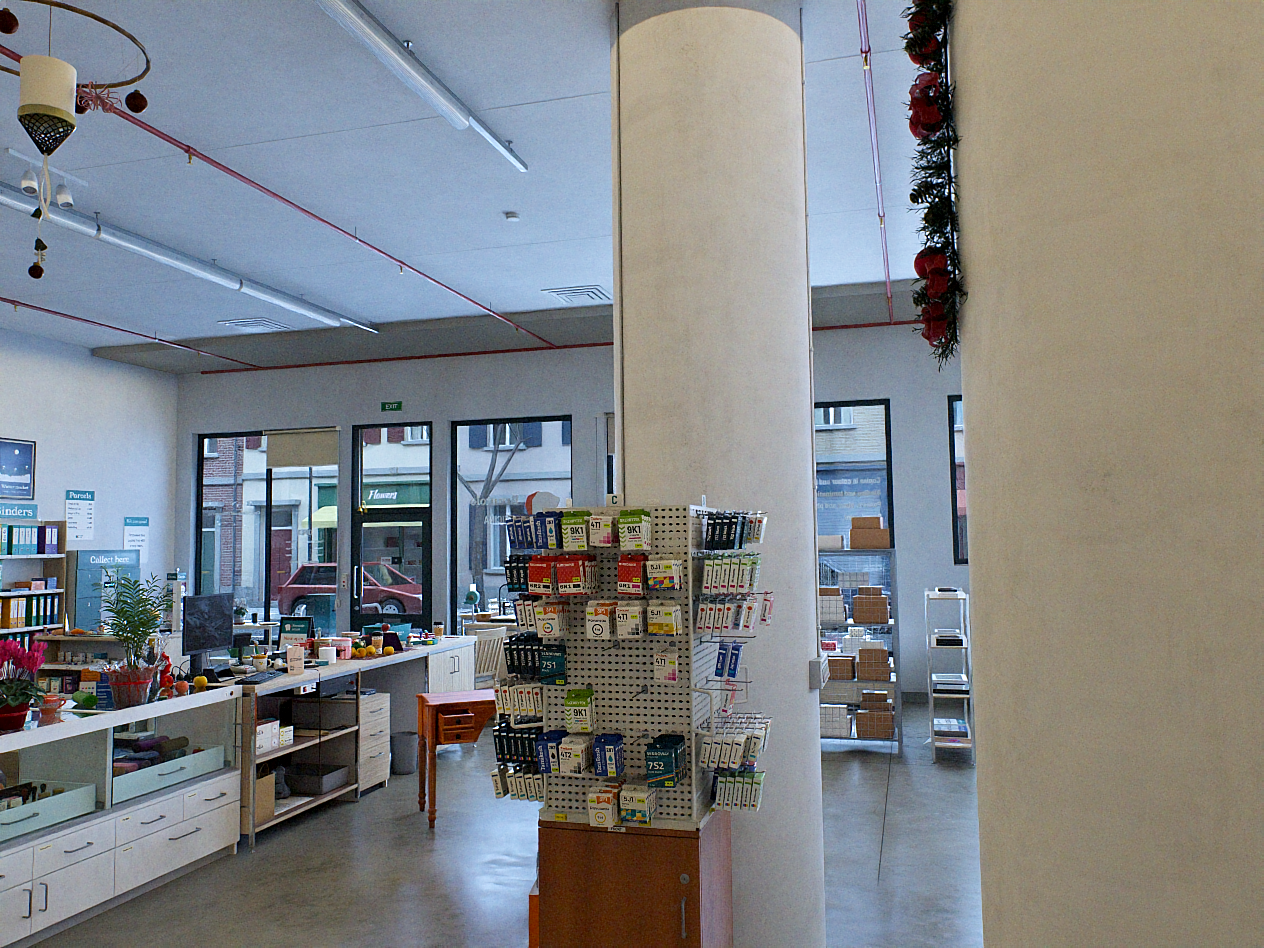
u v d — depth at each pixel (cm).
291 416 1285.0
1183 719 188.2
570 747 306.8
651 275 420.0
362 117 561.3
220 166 603.1
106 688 524.0
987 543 225.4
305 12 450.0
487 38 475.4
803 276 435.1
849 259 859.7
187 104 541.9
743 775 326.6
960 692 771.0
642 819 304.6
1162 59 196.8
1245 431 187.9
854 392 1086.1
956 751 803.8
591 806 303.3
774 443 411.0
